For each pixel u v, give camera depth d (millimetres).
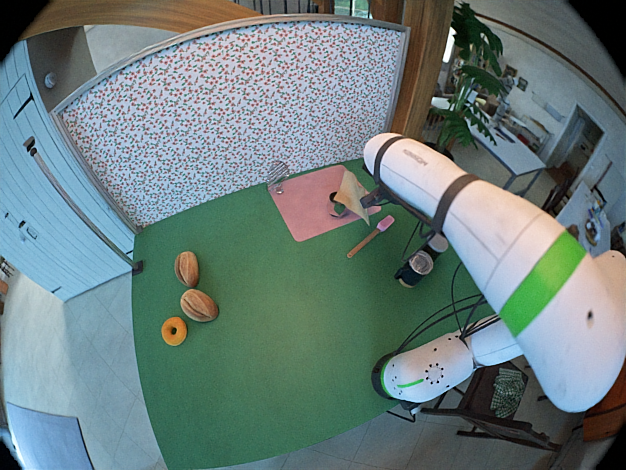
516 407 627
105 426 903
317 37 548
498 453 778
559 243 106
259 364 619
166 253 833
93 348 1270
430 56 707
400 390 406
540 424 774
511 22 1067
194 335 660
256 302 728
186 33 368
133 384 1174
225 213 940
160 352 618
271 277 777
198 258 819
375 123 981
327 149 1025
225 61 524
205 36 419
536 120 2505
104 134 494
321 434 503
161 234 888
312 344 654
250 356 632
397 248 836
